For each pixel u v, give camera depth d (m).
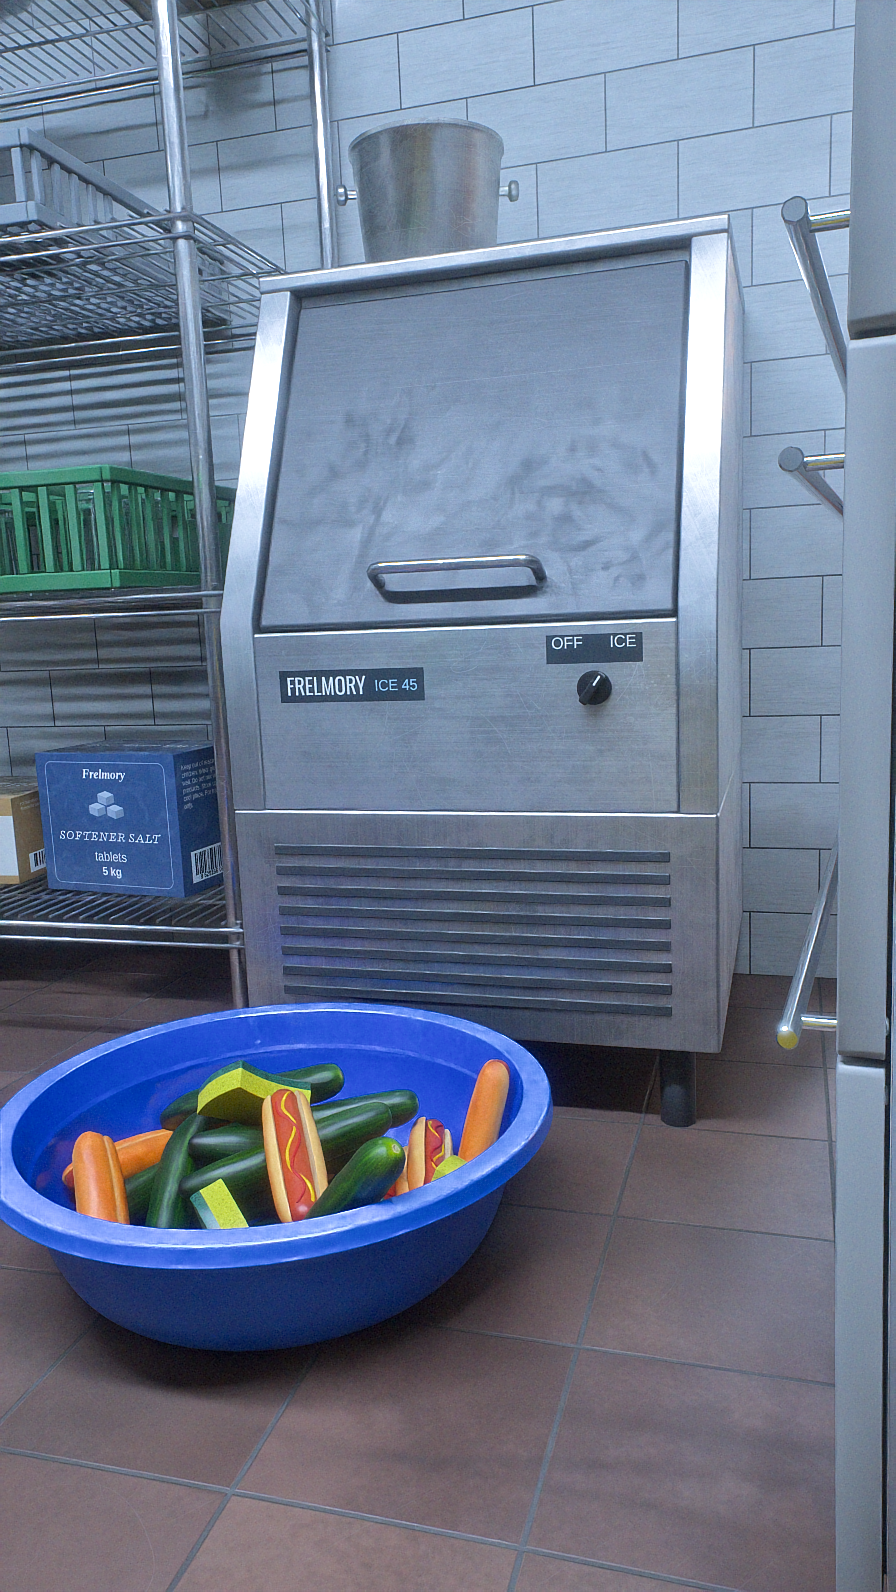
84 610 2.005
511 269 1.340
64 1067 1.140
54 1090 1.104
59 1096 1.109
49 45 1.849
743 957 1.782
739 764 1.624
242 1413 0.858
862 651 0.451
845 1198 0.491
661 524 1.195
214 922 2.038
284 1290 0.857
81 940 1.521
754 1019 1.596
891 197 0.422
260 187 1.792
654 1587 0.696
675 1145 1.241
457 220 1.457
